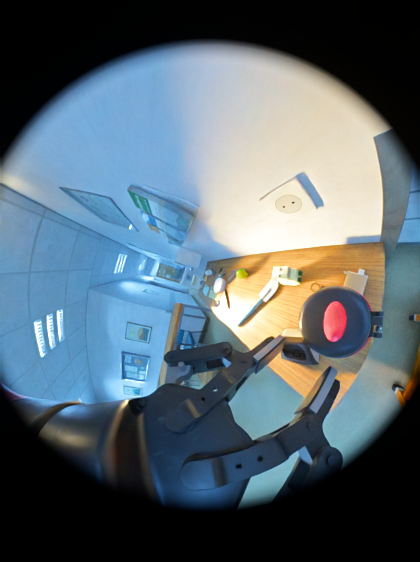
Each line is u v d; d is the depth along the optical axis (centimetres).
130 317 177.6
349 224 11.2
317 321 5.3
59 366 60.6
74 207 38.6
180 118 6.4
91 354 144.1
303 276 25.9
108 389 152.9
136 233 78.3
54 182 13.9
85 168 12.9
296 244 27.8
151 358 195.4
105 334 158.9
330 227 15.1
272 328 30.2
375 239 8.7
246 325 41.0
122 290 214.5
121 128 6.5
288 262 31.8
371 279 9.7
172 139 9.6
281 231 25.2
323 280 20.3
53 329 65.3
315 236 20.3
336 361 11.5
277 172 11.1
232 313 52.1
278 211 18.1
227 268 71.2
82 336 129.9
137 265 416.3
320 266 21.7
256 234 32.0
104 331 158.1
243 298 48.2
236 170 13.4
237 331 44.5
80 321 126.2
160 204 24.5
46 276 56.5
